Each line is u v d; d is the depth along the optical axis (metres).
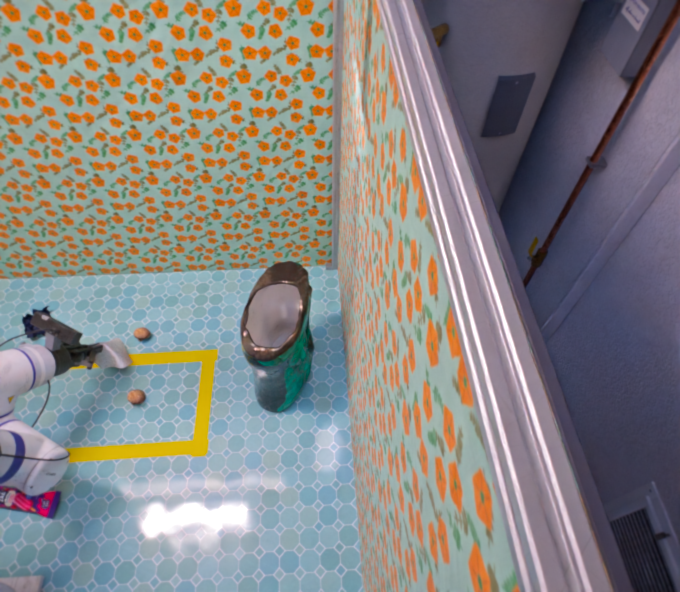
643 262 1.222
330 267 1.556
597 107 1.405
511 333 0.180
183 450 1.224
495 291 0.192
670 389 1.138
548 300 1.635
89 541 1.102
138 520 1.128
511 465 0.152
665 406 1.156
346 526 1.121
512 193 2.037
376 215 0.581
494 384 0.168
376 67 0.529
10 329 1.435
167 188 1.274
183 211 1.345
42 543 1.100
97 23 0.928
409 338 0.407
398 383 0.473
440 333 0.305
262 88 1.056
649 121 1.115
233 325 1.444
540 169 1.775
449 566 0.306
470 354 0.189
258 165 1.228
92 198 1.288
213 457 1.214
